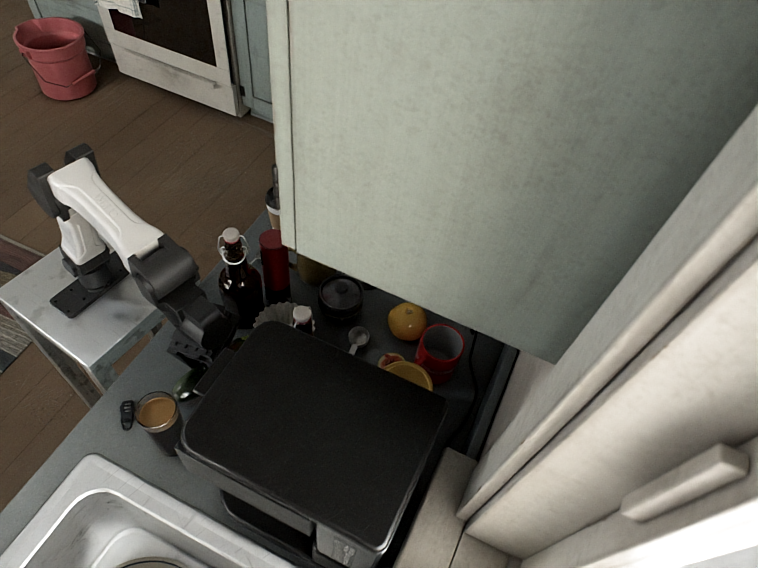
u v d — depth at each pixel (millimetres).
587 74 320
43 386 1907
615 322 335
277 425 623
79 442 910
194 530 845
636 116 326
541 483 474
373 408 646
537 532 564
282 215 560
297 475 592
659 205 363
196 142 2725
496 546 657
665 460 365
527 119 359
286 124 462
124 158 2613
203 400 633
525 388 708
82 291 1163
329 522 567
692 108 308
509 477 523
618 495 429
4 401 1862
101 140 2673
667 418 330
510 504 540
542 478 466
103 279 1157
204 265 2282
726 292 245
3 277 2148
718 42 279
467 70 352
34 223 2330
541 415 432
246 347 678
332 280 1071
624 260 409
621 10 288
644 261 331
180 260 767
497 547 658
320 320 1097
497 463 539
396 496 589
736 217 229
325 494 583
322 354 683
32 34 2737
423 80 372
